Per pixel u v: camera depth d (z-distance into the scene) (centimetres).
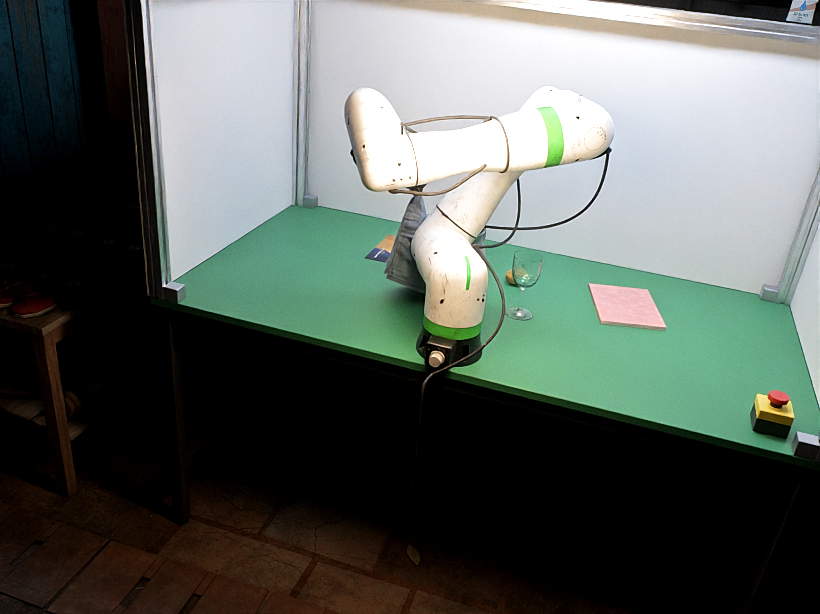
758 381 174.9
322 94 236.9
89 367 252.5
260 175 227.0
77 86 272.3
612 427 161.2
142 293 338.2
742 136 203.9
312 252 218.6
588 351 180.5
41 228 249.2
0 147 245.0
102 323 276.0
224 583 201.5
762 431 155.7
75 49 267.5
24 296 201.9
